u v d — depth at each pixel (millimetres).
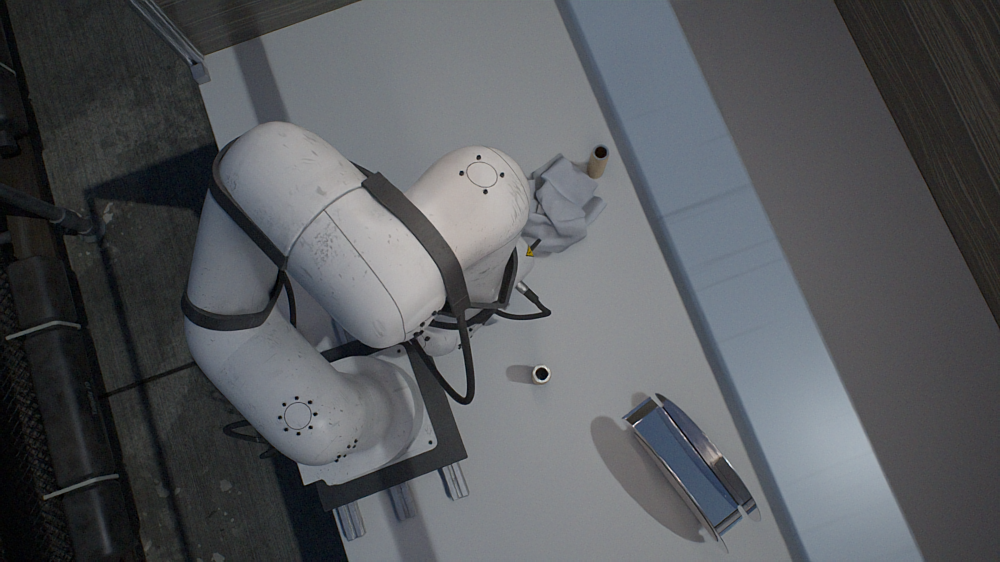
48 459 1531
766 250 241
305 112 933
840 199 895
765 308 237
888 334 864
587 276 886
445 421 832
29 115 1824
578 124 921
